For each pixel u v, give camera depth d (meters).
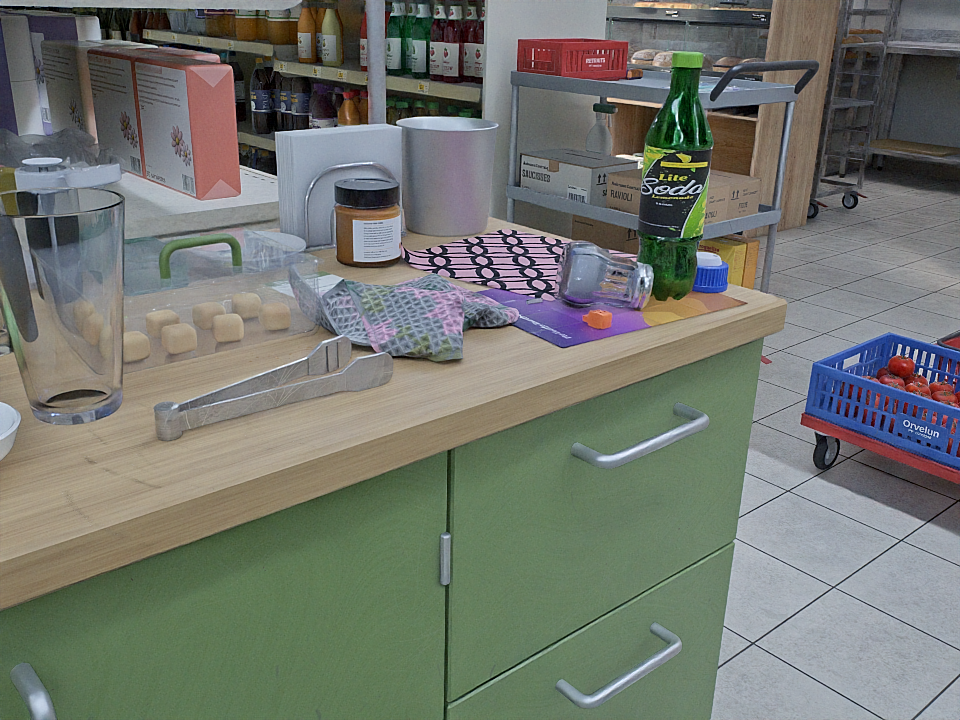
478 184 1.138
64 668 0.559
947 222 5.497
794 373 3.218
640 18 5.213
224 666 0.637
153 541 0.550
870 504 2.395
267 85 4.277
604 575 0.911
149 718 0.609
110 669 0.579
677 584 1.009
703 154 0.868
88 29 1.599
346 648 0.708
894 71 6.881
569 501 0.839
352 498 0.669
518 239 1.145
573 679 0.927
